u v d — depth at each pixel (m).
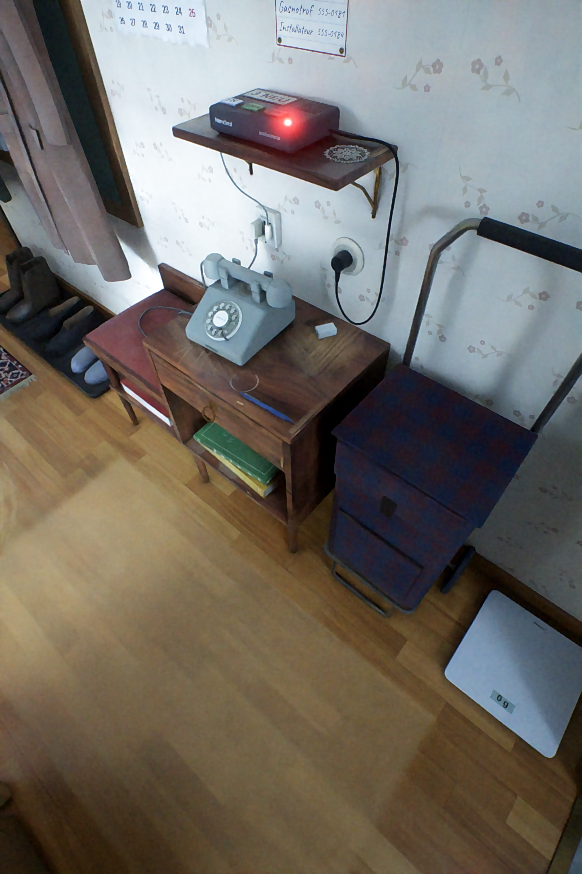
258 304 0.937
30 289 2.035
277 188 0.933
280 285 0.893
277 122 0.668
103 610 1.274
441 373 0.957
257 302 0.939
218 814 0.989
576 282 0.661
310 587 1.302
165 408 1.387
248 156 0.713
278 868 0.929
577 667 1.131
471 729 1.076
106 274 1.379
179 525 1.433
